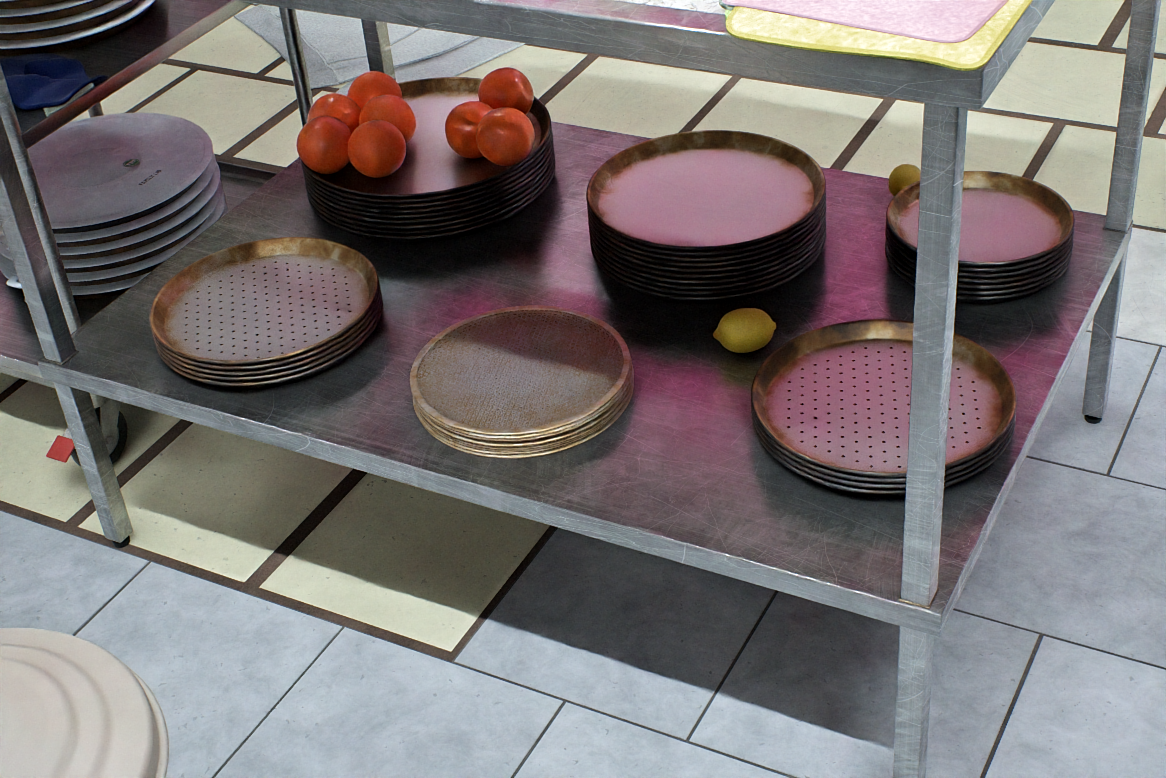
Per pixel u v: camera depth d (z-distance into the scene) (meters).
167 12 2.439
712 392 1.924
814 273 2.113
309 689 2.031
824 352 1.928
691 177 2.192
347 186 2.268
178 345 2.039
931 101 1.287
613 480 1.808
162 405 2.023
